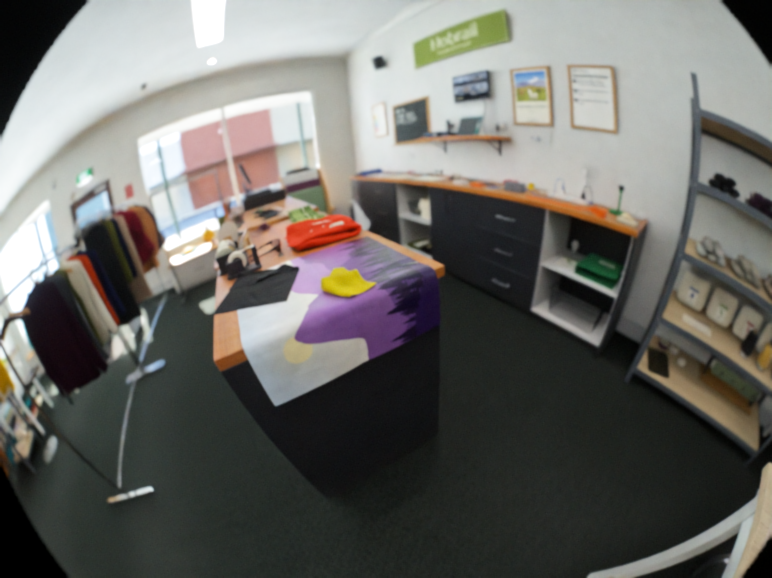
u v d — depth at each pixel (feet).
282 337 1.816
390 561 2.346
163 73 4.798
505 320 6.448
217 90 8.057
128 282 4.906
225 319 2.022
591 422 3.685
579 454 3.254
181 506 2.545
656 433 3.018
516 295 6.421
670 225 3.591
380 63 8.325
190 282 9.864
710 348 2.392
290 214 4.936
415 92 8.198
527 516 2.644
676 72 1.784
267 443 3.950
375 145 11.812
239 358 1.690
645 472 2.531
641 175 3.772
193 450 3.594
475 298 7.414
